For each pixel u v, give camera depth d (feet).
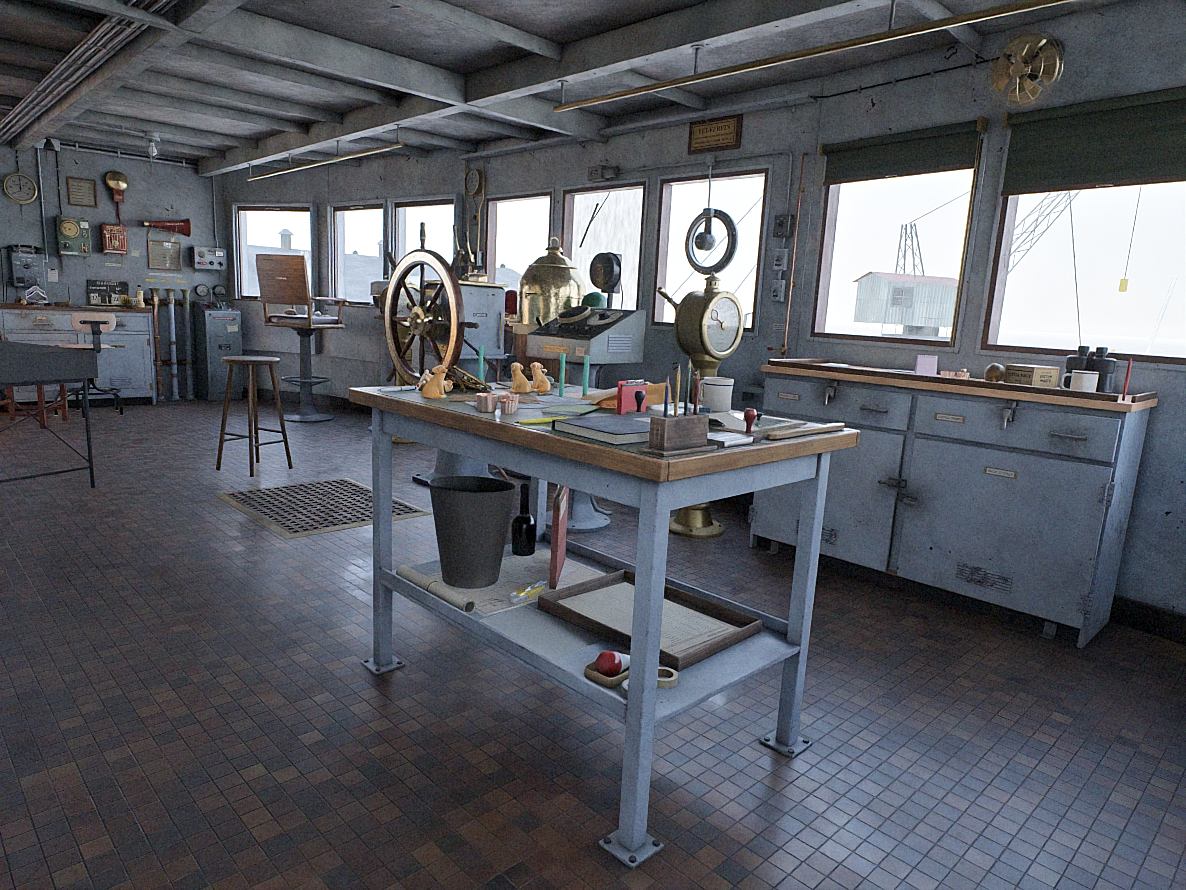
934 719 7.197
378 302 20.343
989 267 10.853
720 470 4.843
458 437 6.256
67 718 6.456
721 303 12.215
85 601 8.851
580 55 11.766
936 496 9.989
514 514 13.488
